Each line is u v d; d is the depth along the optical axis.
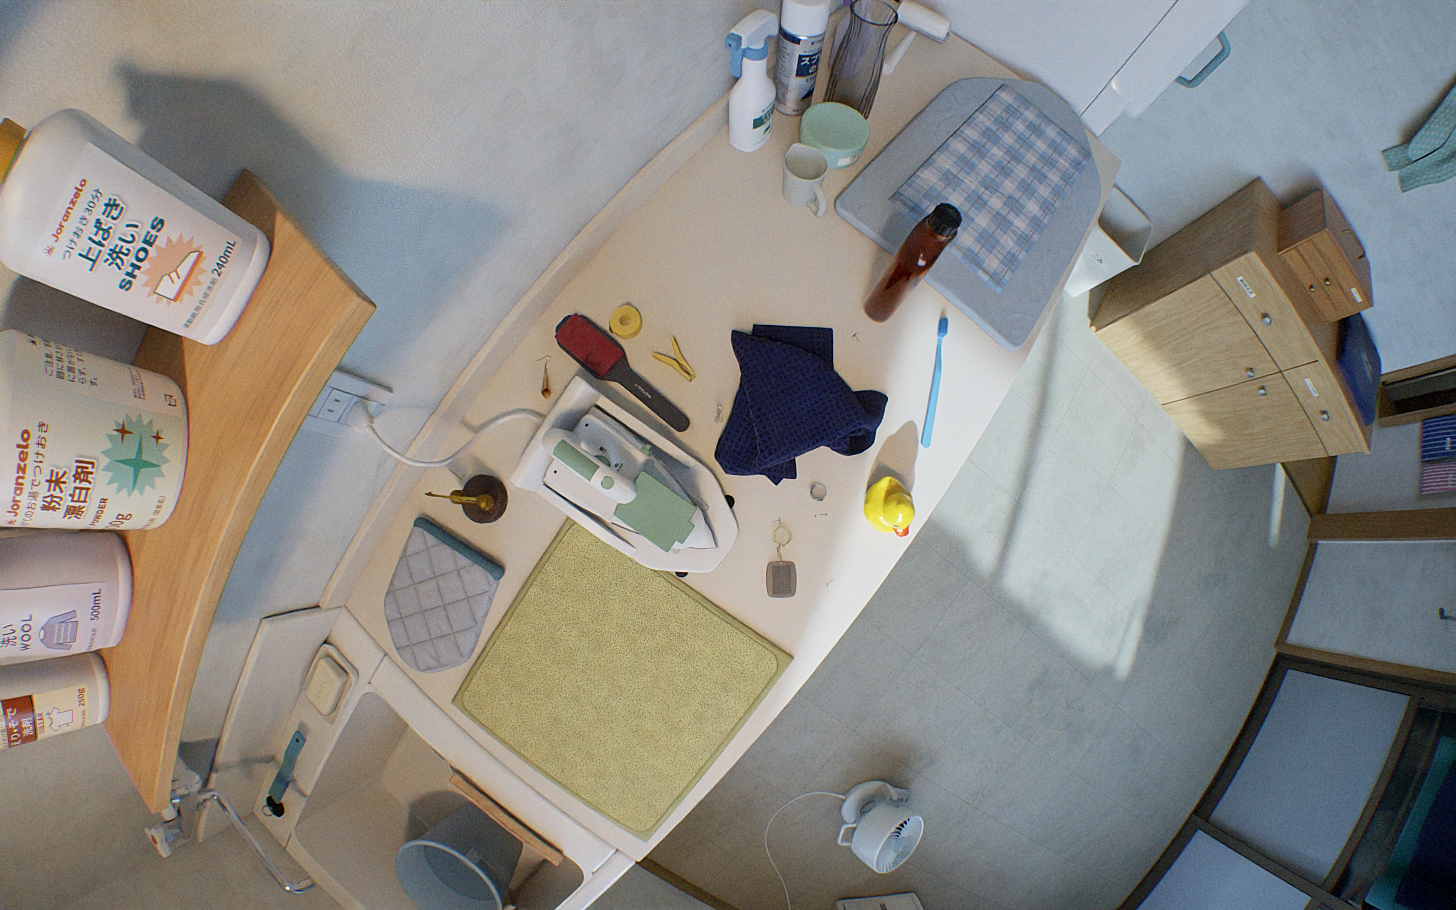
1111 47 0.523
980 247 0.628
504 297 0.565
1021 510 1.471
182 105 0.123
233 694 0.433
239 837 0.480
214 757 0.420
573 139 0.466
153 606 0.163
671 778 0.581
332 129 0.233
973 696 1.411
